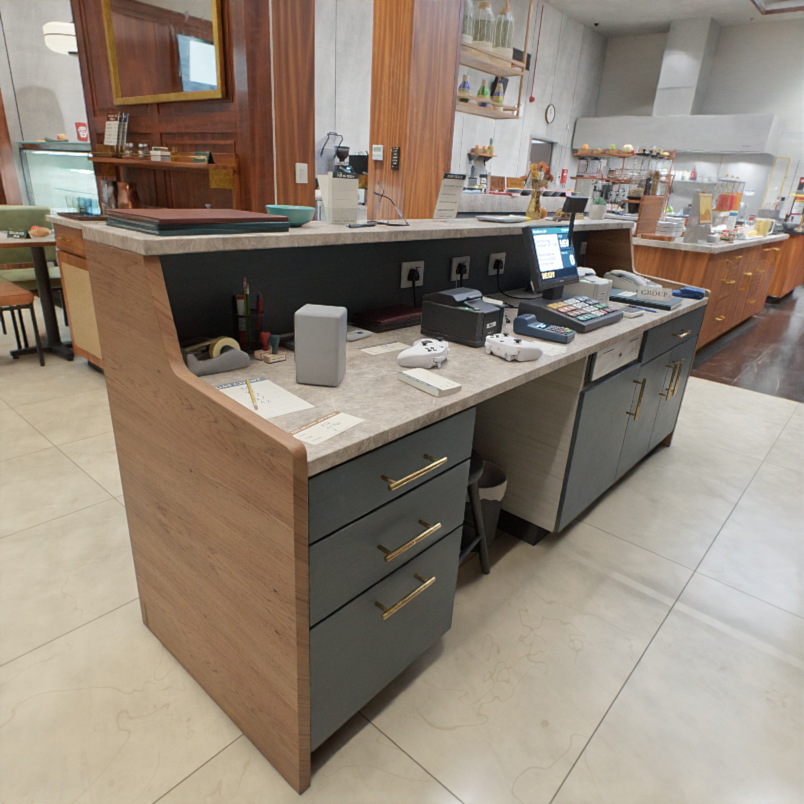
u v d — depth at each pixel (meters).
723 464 2.740
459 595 1.760
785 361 4.592
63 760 1.205
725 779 1.252
